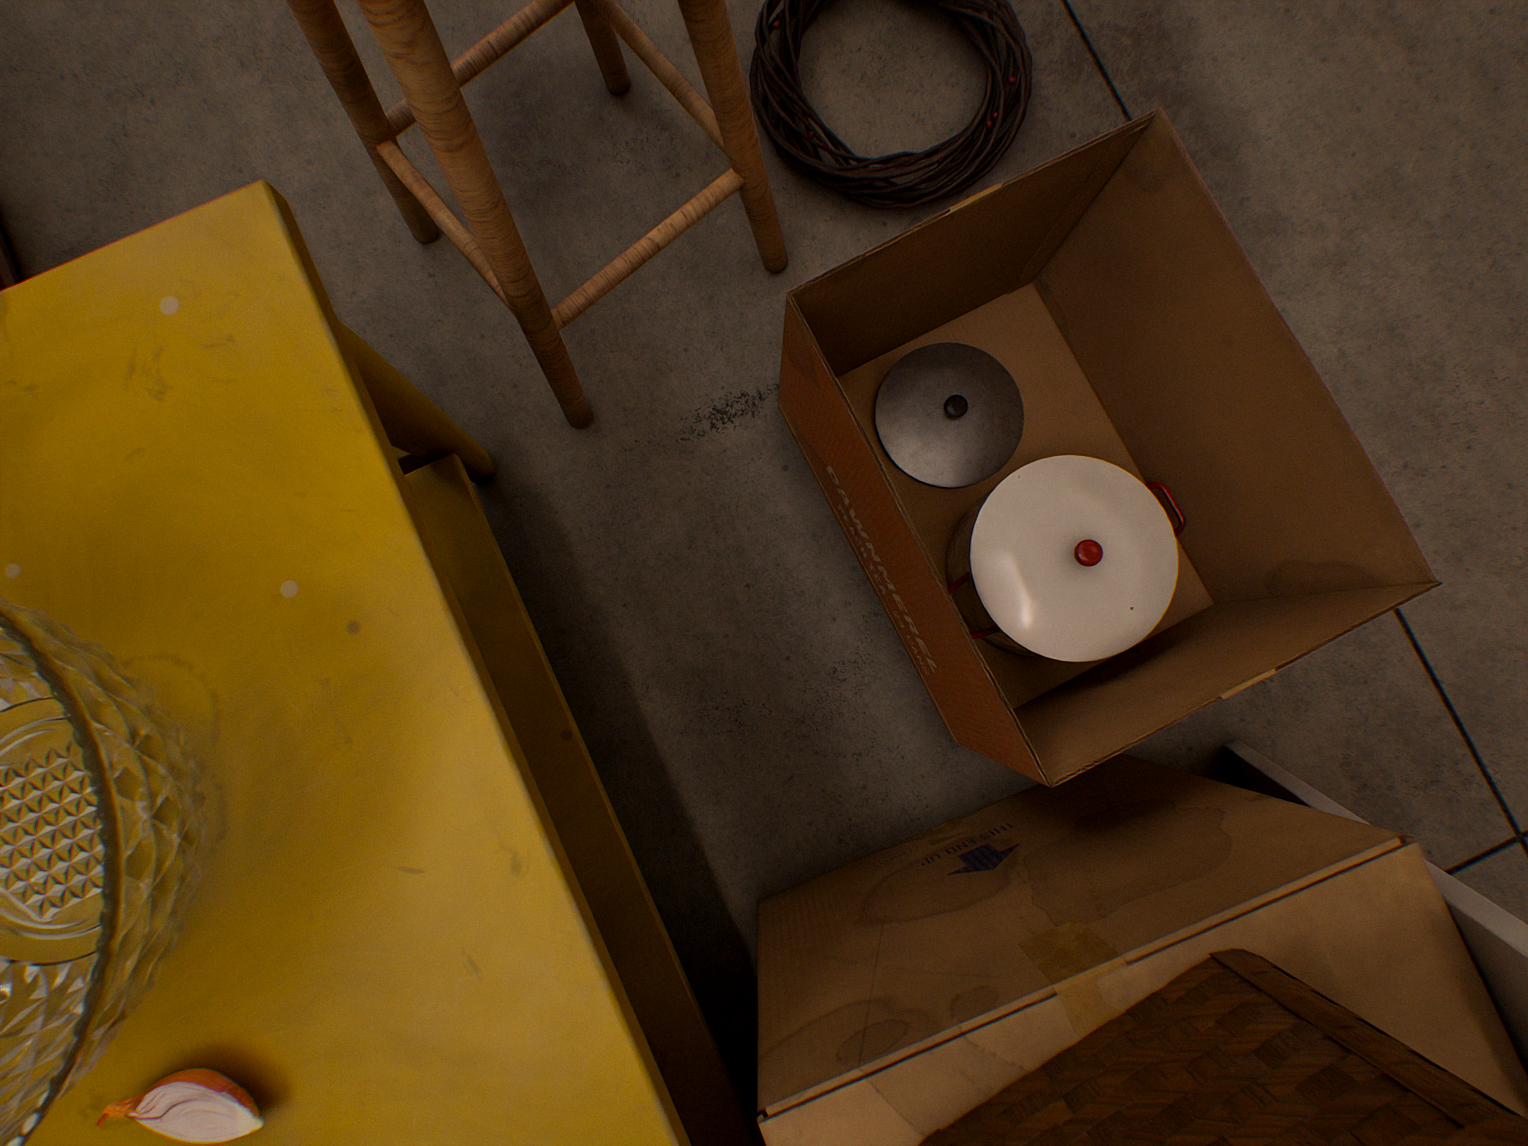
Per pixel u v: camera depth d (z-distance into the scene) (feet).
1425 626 3.009
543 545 3.042
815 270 3.151
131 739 1.485
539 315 2.341
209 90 3.228
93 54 3.244
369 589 1.512
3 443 1.541
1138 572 2.556
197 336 1.562
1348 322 3.127
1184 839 2.011
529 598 3.022
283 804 1.473
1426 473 3.067
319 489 1.531
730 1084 2.426
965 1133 1.515
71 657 1.500
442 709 1.490
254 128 3.212
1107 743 2.063
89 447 1.540
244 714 1.489
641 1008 2.437
